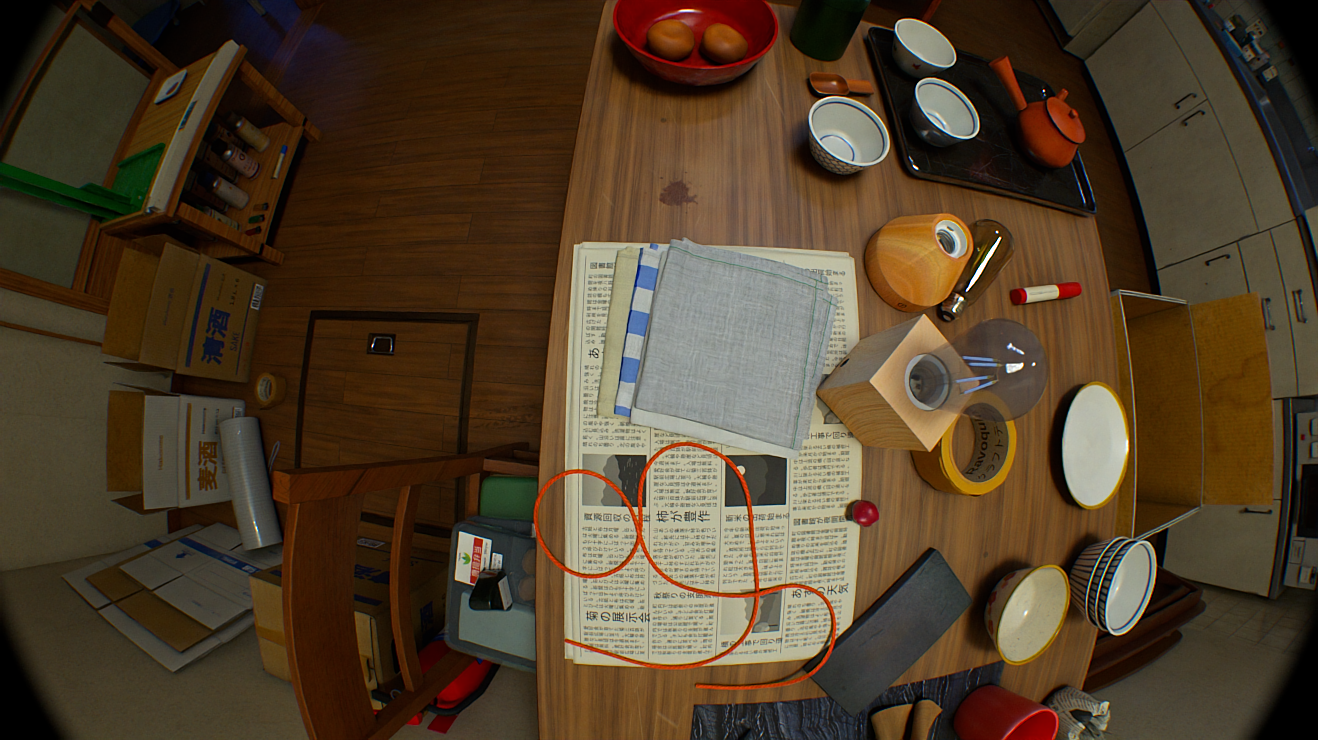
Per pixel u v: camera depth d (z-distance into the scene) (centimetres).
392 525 105.6
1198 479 42.4
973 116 39.2
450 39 129.0
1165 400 52.2
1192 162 84.5
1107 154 129.6
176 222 85.2
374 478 42.2
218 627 60.1
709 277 39.5
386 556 93.2
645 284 39.7
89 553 59.2
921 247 34.3
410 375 111.6
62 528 50.9
